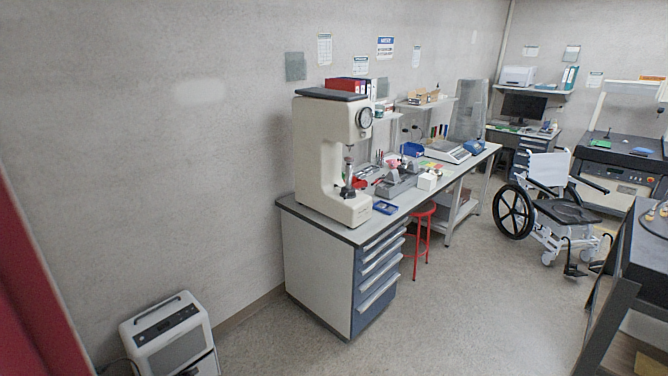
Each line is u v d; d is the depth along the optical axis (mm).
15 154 1156
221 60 1620
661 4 3462
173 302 1709
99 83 1278
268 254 2281
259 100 1855
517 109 4534
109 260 1498
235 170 1871
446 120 3938
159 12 1360
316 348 2074
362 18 2300
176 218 1685
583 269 2815
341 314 2023
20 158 1168
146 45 1360
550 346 2102
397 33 2666
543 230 2840
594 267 2733
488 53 4338
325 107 1658
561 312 2367
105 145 1354
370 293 2037
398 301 2453
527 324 2264
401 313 2345
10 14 1050
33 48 1112
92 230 1409
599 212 3757
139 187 1503
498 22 4283
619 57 3806
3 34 1051
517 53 4500
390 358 2014
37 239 1274
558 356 2036
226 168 1823
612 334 1536
